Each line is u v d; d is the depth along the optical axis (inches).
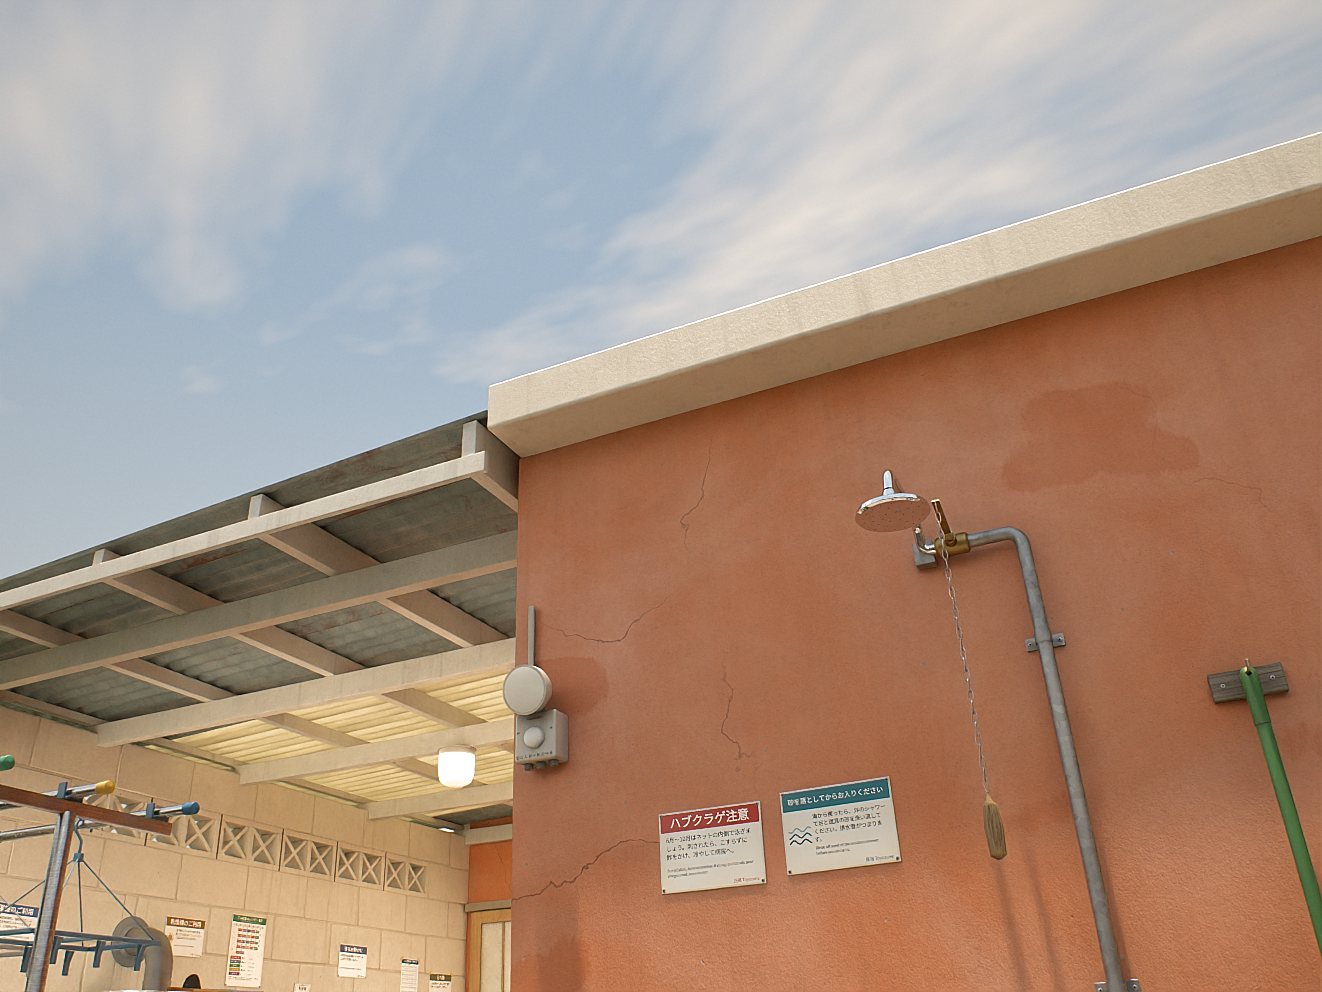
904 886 74.50
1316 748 67.25
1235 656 71.60
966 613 80.83
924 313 88.16
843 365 94.37
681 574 92.85
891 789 77.71
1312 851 65.00
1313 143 77.83
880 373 92.86
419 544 126.59
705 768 84.46
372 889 218.79
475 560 113.59
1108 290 86.37
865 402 92.28
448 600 140.95
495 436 106.14
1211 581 74.27
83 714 167.39
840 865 76.82
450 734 177.36
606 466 101.26
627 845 84.49
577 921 83.55
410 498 117.16
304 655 146.72
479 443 102.79
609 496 99.64
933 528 84.82
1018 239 85.22
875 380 92.78
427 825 254.92
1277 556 73.07
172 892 173.03
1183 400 80.50
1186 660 72.84
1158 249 82.02
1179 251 82.32
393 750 180.89
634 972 79.95
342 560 122.00
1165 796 69.89
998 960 70.01
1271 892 65.04
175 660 151.19
